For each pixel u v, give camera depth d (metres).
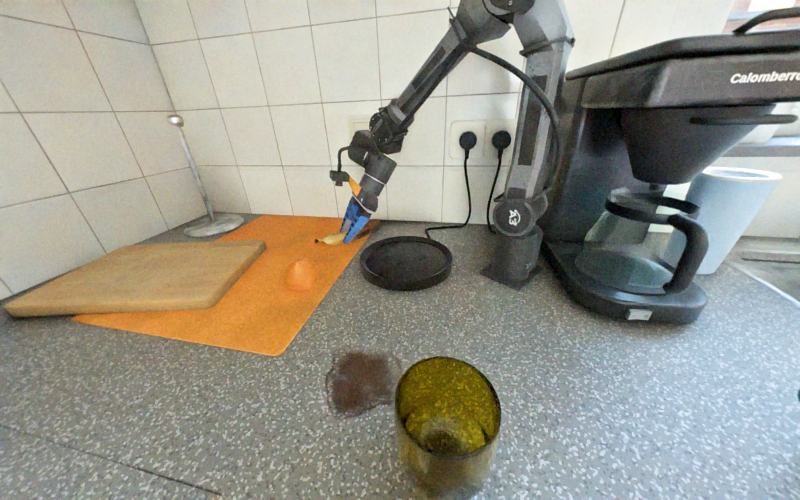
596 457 0.231
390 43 0.565
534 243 0.436
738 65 0.240
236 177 0.800
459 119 0.601
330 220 0.765
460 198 0.682
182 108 0.737
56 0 0.519
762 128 0.500
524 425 0.257
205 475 0.231
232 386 0.306
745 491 0.208
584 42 0.498
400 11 0.537
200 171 0.819
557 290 0.440
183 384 0.311
